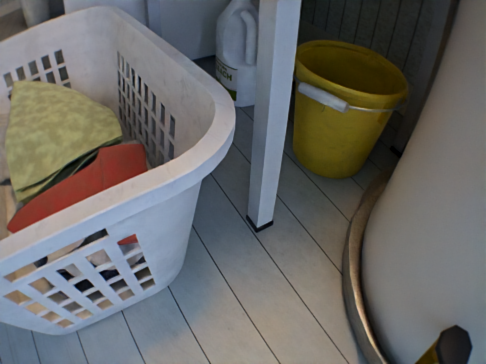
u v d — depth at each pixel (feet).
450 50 0.832
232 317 1.415
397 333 1.127
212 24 2.691
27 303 0.851
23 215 1.069
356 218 1.796
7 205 1.762
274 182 1.507
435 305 0.891
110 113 1.675
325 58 1.954
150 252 1.084
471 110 0.688
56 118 1.495
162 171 0.751
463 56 0.711
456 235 0.784
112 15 1.733
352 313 1.344
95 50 2.029
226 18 2.057
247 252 1.654
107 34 1.906
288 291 1.510
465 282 0.746
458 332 0.696
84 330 1.308
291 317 1.418
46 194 1.162
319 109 1.652
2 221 1.596
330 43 1.898
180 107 1.218
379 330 1.253
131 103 1.814
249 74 2.279
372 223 1.538
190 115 1.163
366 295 1.384
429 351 0.782
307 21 3.205
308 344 1.324
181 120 1.246
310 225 1.778
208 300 1.469
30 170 1.365
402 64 2.375
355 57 1.913
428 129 0.992
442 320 0.860
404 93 1.495
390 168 1.915
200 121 1.104
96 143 1.497
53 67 1.960
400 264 1.112
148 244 1.029
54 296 1.394
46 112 1.517
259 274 1.571
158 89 1.366
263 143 1.304
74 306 1.373
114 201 0.686
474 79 0.658
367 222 1.652
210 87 1.010
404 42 2.241
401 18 2.139
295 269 1.592
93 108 1.657
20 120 1.436
